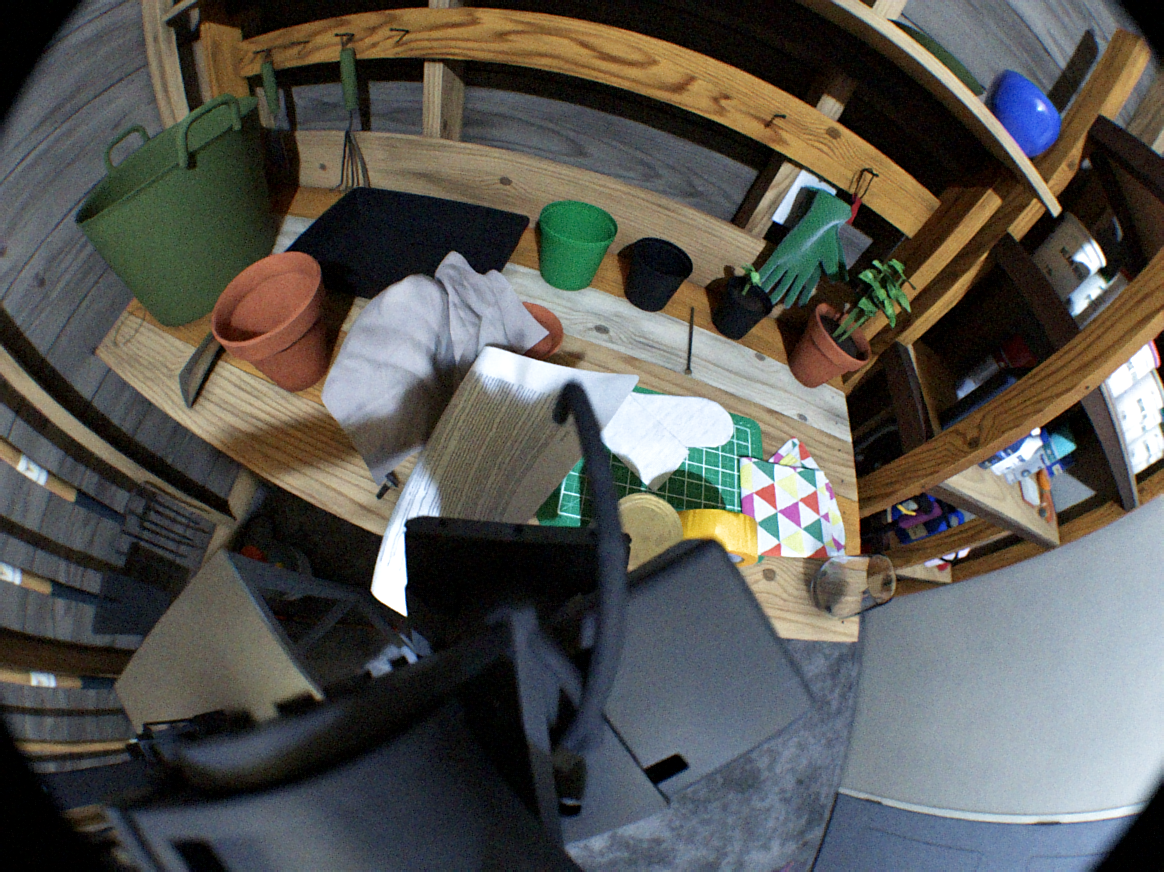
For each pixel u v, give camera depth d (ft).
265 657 1.027
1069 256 0.790
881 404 2.827
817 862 2.247
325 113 1.742
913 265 1.478
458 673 0.182
